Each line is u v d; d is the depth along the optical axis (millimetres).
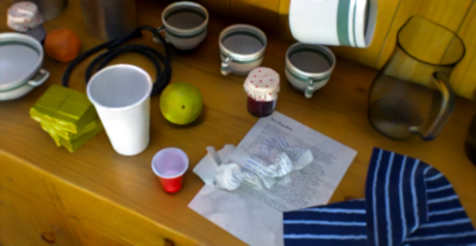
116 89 698
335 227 651
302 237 639
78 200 801
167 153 671
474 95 829
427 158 745
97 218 823
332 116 795
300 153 721
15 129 743
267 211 667
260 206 672
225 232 642
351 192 696
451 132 785
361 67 882
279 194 687
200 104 739
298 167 706
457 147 763
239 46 874
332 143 756
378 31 823
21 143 725
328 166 725
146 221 654
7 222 1151
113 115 632
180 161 678
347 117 795
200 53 886
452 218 673
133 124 659
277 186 696
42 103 698
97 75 659
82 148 725
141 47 863
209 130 761
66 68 827
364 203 673
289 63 786
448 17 749
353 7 542
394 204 667
